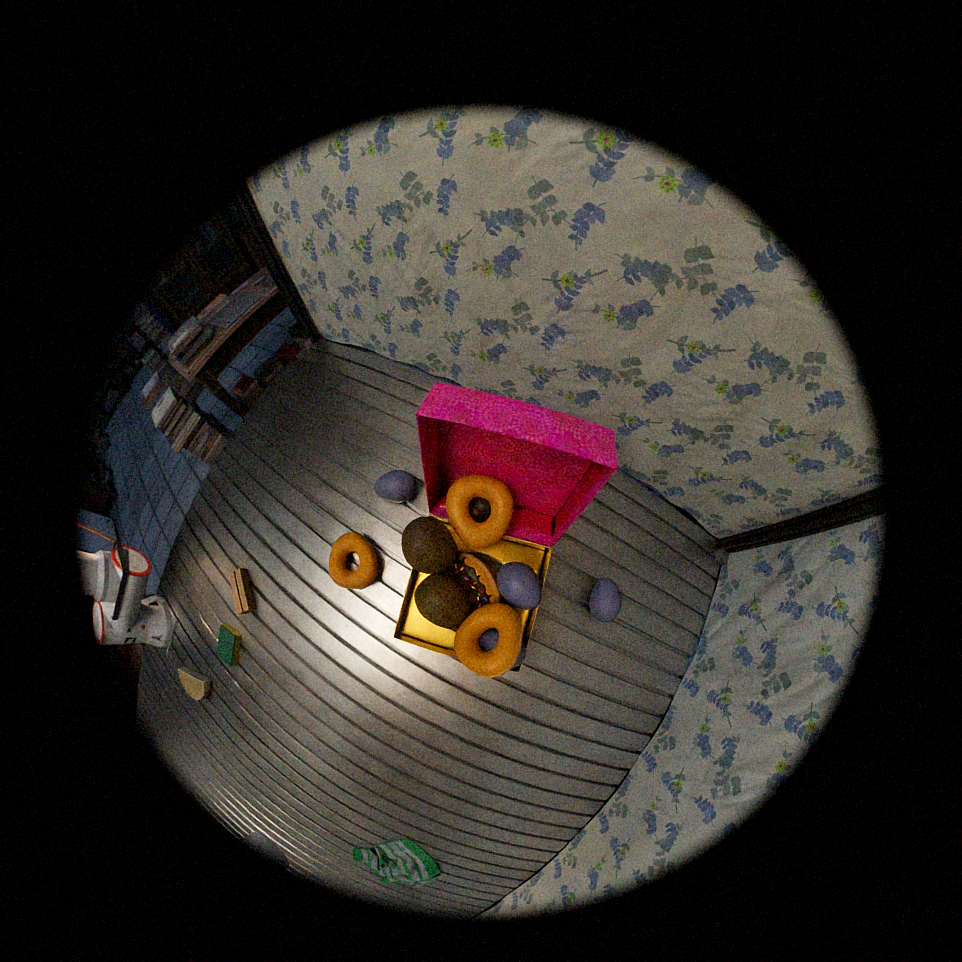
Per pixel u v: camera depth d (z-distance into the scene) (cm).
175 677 33.7
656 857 13.8
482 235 22.8
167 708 30.0
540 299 29.1
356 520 47.7
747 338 16.4
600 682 41.0
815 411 14.9
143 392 53.2
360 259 31.7
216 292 105.5
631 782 32.3
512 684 42.0
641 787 29.2
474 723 38.8
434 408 24.6
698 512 47.9
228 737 32.0
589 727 38.5
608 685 40.8
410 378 56.7
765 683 21.9
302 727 36.0
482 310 35.1
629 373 32.2
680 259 14.6
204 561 43.4
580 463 31.6
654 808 23.0
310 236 28.0
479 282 30.2
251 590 42.5
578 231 17.7
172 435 62.0
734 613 36.8
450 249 26.2
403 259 29.8
